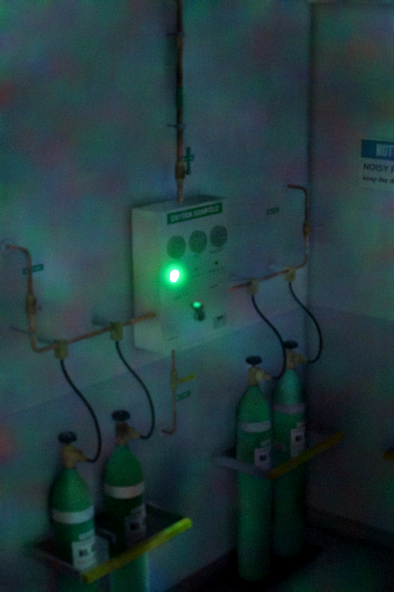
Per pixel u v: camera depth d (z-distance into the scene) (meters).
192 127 3.709
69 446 3.195
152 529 3.757
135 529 3.414
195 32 3.662
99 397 3.455
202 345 3.895
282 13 4.082
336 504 4.522
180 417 3.830
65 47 3.158
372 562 4.287
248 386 4.009
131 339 3.561
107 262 3.423
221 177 3.880
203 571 4.045
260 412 3.979
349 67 4.175
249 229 4.062
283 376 4.206
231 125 3.895
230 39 3.831
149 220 3.445
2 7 2.930
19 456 3.171
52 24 3.101
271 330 4.264
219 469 4.069
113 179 3.405
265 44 4.013
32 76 3.061
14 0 2.964
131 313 3.548
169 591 3.873
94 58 3.268
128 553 3.208
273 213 4.184
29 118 3.072
